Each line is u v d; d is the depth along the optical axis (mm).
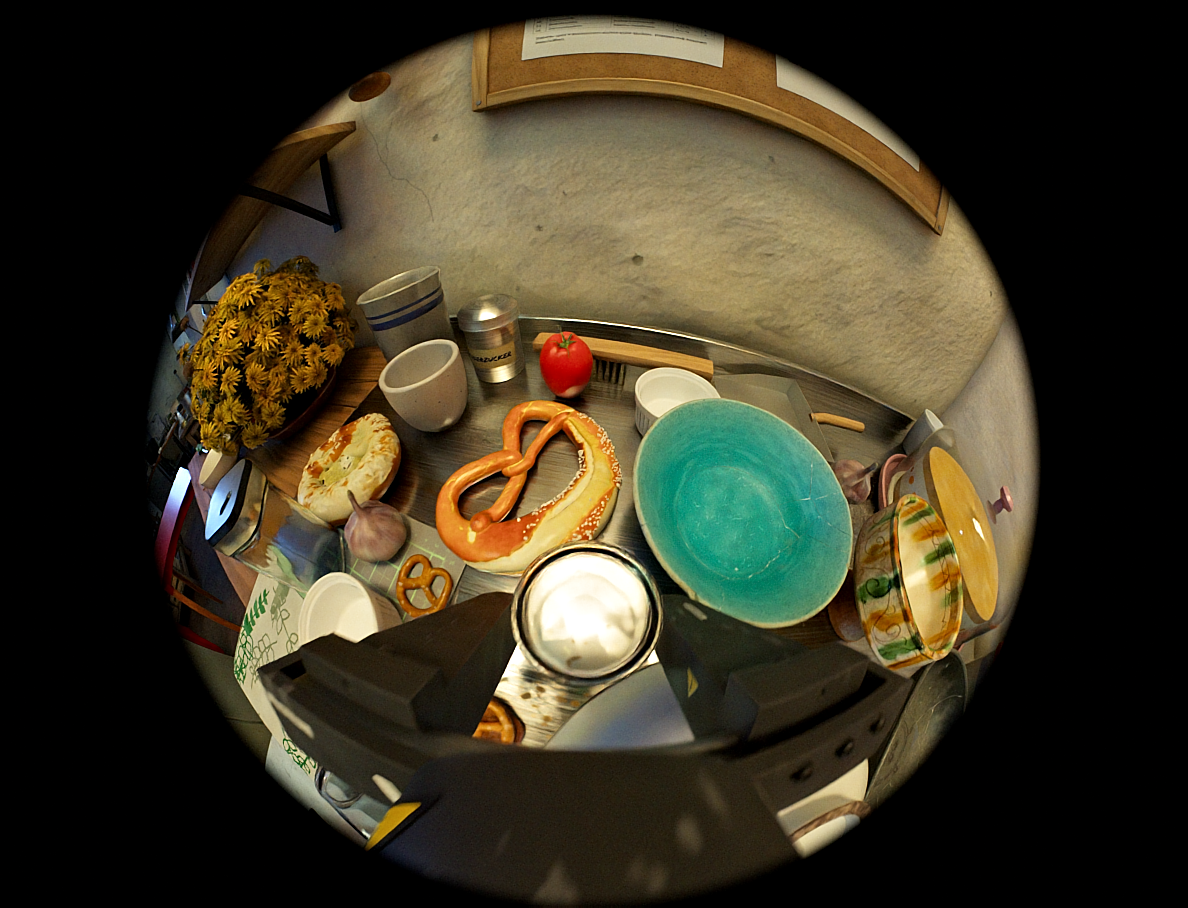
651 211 232
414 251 298
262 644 102
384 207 225
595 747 102
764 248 228
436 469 247
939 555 104
